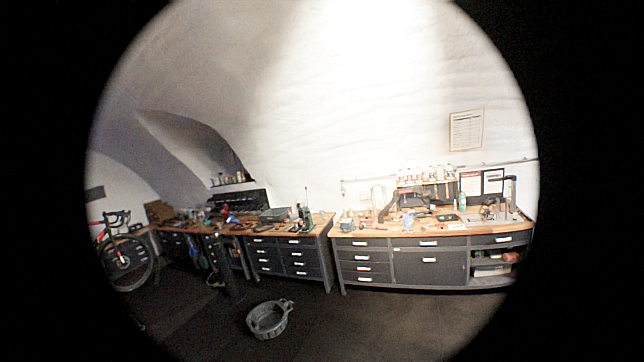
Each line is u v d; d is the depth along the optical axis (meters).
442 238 1.727
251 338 1.903
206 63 1.706
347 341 1.696
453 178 1.982
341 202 2.865
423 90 1.721
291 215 2.891
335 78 1.796
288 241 2.475
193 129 3.261
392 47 1.469
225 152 3.974
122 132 2.843
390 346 1.543
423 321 1.702
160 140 3.074
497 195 1.928
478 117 1.710
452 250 1.708
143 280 2.059
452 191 2.090
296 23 1.359
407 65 1.571
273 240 2.576
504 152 1.833
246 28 1.395
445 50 1.394
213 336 1.966
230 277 2.514
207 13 1.224
